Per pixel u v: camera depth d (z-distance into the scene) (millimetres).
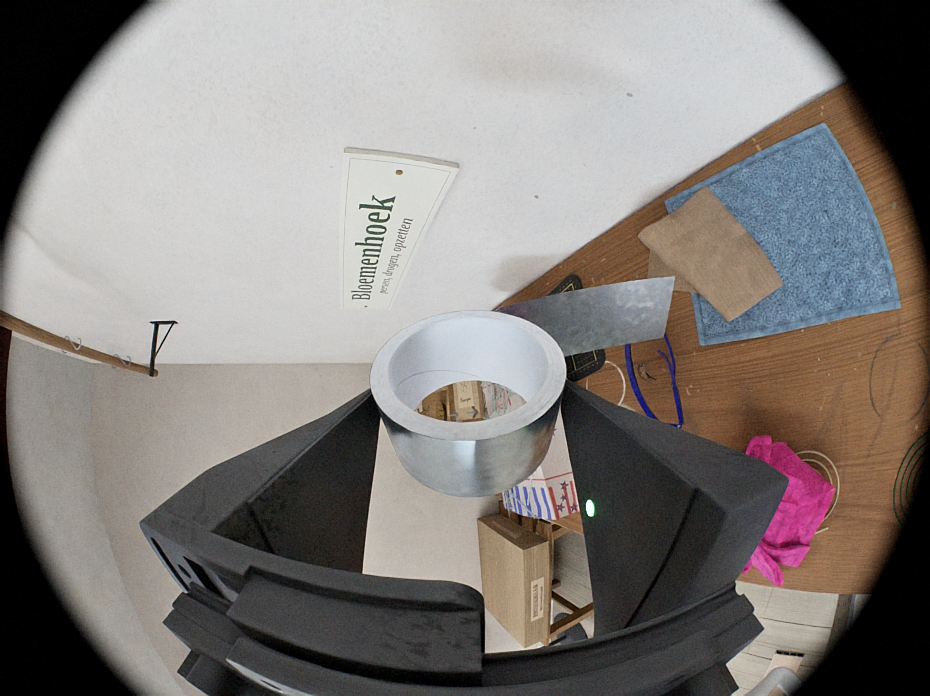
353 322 779
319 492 59
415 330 118
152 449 882
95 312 342
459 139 235
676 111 167
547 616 1003
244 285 461
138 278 312
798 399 152
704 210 231
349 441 78
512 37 126
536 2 93
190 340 725
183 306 478
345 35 110
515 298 655
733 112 138
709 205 225
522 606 991
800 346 152
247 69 107
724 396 237
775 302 175
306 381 1306
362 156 232
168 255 294
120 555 573
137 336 577
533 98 186
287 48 105
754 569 151
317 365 1341
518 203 344
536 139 236
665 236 274
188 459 972
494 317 122
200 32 54
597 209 351
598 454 72
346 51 124
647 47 110
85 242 160
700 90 132
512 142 241
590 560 70
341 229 348
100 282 260
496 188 314
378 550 1255
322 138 206
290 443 59
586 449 80
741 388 218
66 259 152
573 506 417
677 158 230
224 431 1090
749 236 189
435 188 296
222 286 443
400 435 84
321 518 58
